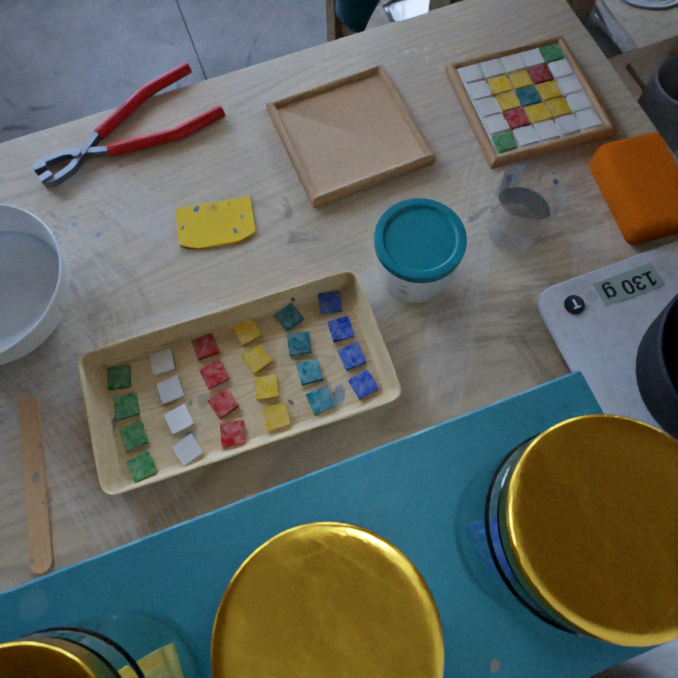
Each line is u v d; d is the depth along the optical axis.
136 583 0.282
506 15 0.665
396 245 0.495
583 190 0.583
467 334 0.534
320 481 0.296
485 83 0.618
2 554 0.478
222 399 0.510
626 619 0.179
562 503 0.191
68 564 0.474
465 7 0.671
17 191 0.600
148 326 0.544
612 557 0.185
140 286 0.559
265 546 0.188
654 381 0.426
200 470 0.497
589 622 0.178
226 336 0.535
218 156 0.608
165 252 0.571
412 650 0.178
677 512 0.189
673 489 0.192
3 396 0.524
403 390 0.517
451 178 0.592
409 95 0.629
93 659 0.185
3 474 0.500
